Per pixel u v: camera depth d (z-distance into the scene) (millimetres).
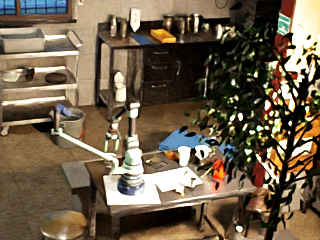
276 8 6267
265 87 4493
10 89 5372
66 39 5812
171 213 4643
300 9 3944
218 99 2335
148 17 6228
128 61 6302
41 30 5563
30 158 5258
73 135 5434
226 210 4743
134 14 6016
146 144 5677
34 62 5956
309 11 3981
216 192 3617
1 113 5445
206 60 2717
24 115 5713
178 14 6351
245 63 2327
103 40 5904
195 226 4509
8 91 5373
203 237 4131
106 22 6048
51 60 6018
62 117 5612
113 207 3381
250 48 2606
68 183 4141
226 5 6535
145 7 6163
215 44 6133
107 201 3433
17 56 5259
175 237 4362
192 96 6347
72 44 5678
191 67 6176
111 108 5988
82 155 5382
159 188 3607
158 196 3524
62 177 5007
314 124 4361
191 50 6083
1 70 5859
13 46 5299
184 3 6320
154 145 5671
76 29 5974
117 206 3394
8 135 5624
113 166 3428
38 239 4214
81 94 6325
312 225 4644
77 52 5467
